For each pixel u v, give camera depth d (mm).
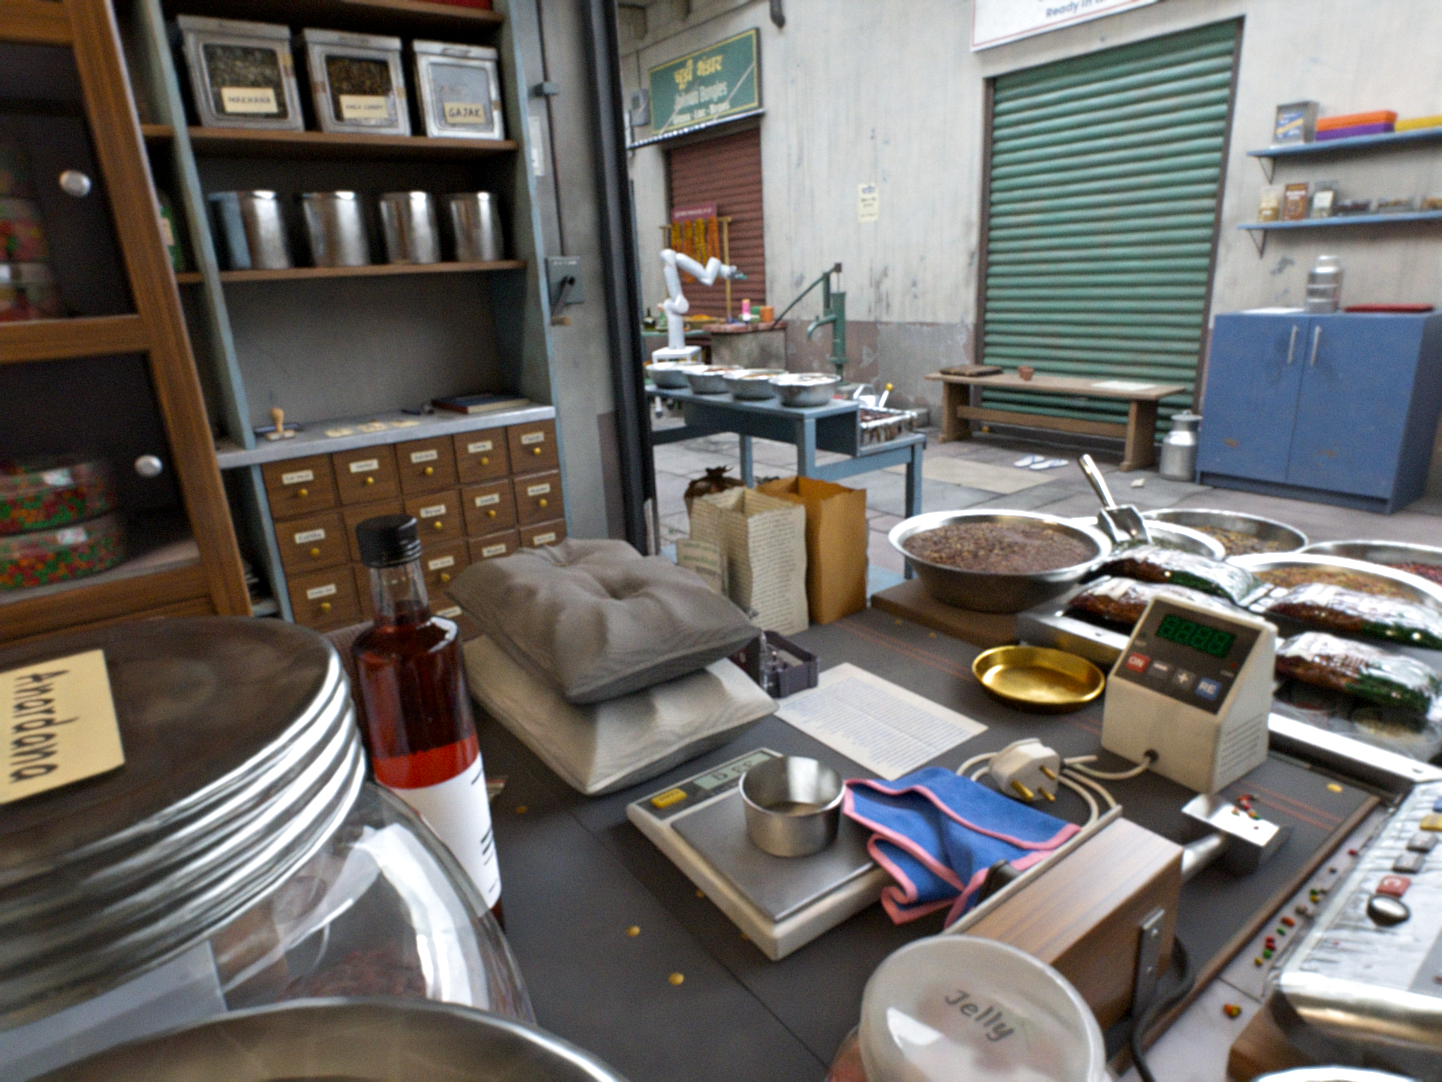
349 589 2158
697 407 3146
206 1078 67
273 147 1979
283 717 122
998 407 5894
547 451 2402
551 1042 69
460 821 498
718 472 3138
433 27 2136
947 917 513
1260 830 611
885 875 557
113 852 100
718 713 717
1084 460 1259
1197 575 985
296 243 2234
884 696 826
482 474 2302
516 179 2258
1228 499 4175
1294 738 701
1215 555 1118
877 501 4451
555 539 2476
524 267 2315
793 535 952
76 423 948
